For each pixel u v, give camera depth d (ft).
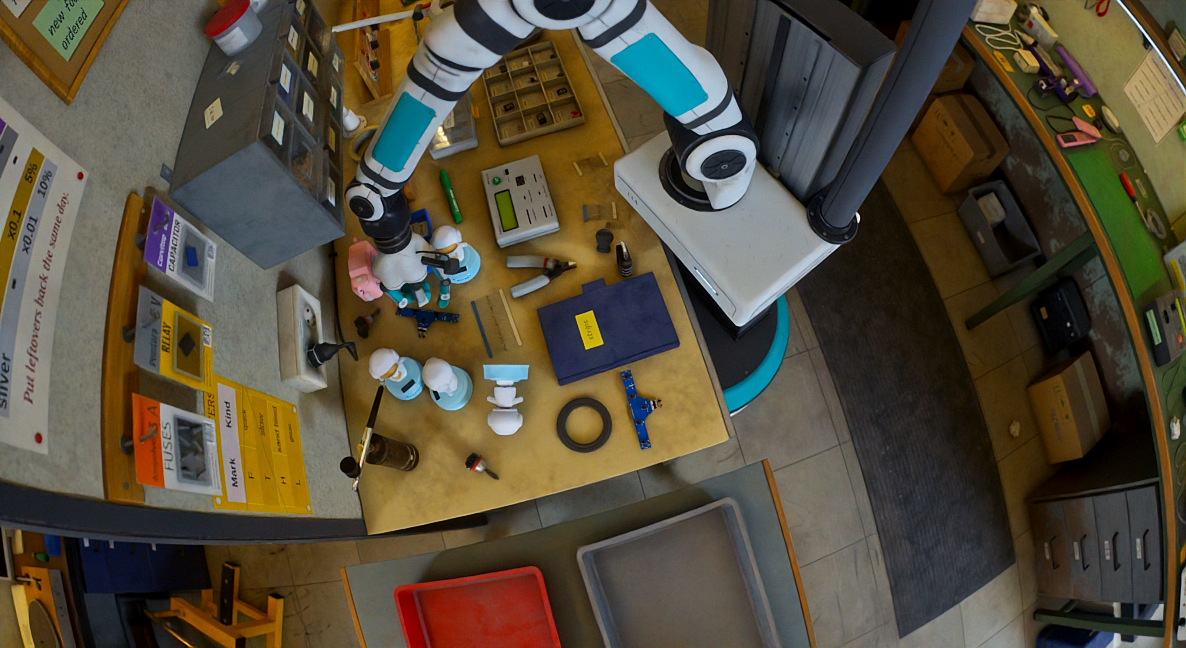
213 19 1.694
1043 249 4.941
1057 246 4.622
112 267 1.239
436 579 2.681
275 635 4.784
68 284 1.004
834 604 4.466
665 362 2.783
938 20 1.063
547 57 3.550
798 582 2.459
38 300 0.855
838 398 5.121
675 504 2.679
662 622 2.482
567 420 2.748
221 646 4.889
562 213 3.120
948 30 1.069
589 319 2.841
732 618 2.441
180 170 1.634
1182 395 1.927
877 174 1.885
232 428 1.796
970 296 5.233
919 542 4.494
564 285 2.977
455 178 3.295
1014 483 4.463
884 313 5.315
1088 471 3.569
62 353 0.945
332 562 5.163
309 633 4.911
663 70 1.696
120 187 1.298
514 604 2.594
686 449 2.634
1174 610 1.331
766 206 2.488
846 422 5.033
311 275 2.923
